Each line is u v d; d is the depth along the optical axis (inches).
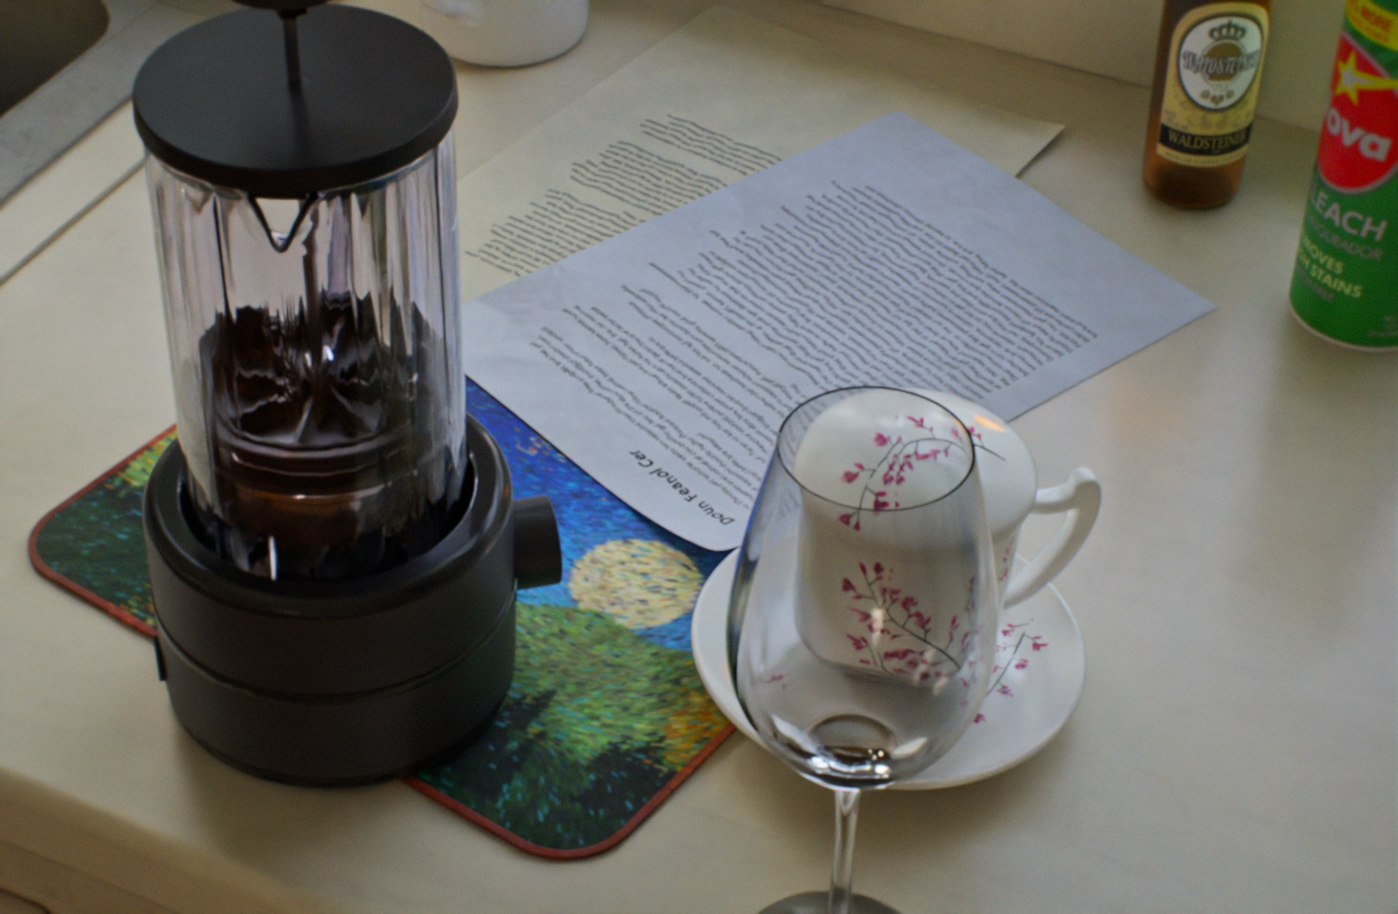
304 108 33.33
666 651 40.54
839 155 51.39
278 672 36.65
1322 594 41.98
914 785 37.60
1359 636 41.25
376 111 33.31
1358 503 43.73
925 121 52.43
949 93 53.26
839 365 46.21
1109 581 42.12
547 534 38.94
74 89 52.47
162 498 37.52
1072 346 46.84
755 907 36.76
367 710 37.16
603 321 47.08
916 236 49.30
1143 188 50.80
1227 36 47.66
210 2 55.19
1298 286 47.32
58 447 44.13
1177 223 49.91
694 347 46.54
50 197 49.79
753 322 47.13
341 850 37.41
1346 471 44.36
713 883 37.08
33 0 56.50
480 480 37.95
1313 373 46.42
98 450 44.10
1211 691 40.24
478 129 51.91
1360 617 41.59
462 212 49.66
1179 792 38.61
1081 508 38.53
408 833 37.68
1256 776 38.89
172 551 36.70
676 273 48.25
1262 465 44.43
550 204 49.92
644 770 38.60
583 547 42.34
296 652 36.37
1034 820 38.13
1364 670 40.67
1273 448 44.79
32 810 38.29
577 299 47.57
